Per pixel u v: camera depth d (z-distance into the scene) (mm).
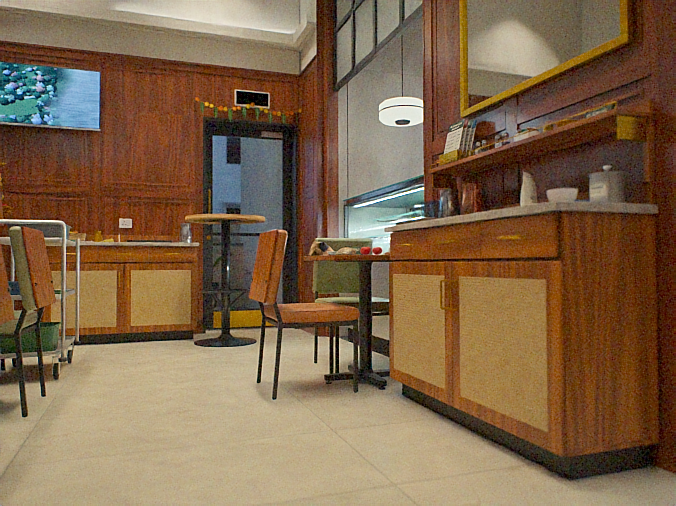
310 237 5515
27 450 2067
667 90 1843
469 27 2943
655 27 1887
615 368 1794
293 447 2087
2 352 3223
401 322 2778
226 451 2046
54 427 2356
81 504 1600
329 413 2557
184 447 2093
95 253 4778
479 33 2855
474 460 1942
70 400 2822
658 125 1875
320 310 2904
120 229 5258
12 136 4972
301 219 5796
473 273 2175
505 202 2683
